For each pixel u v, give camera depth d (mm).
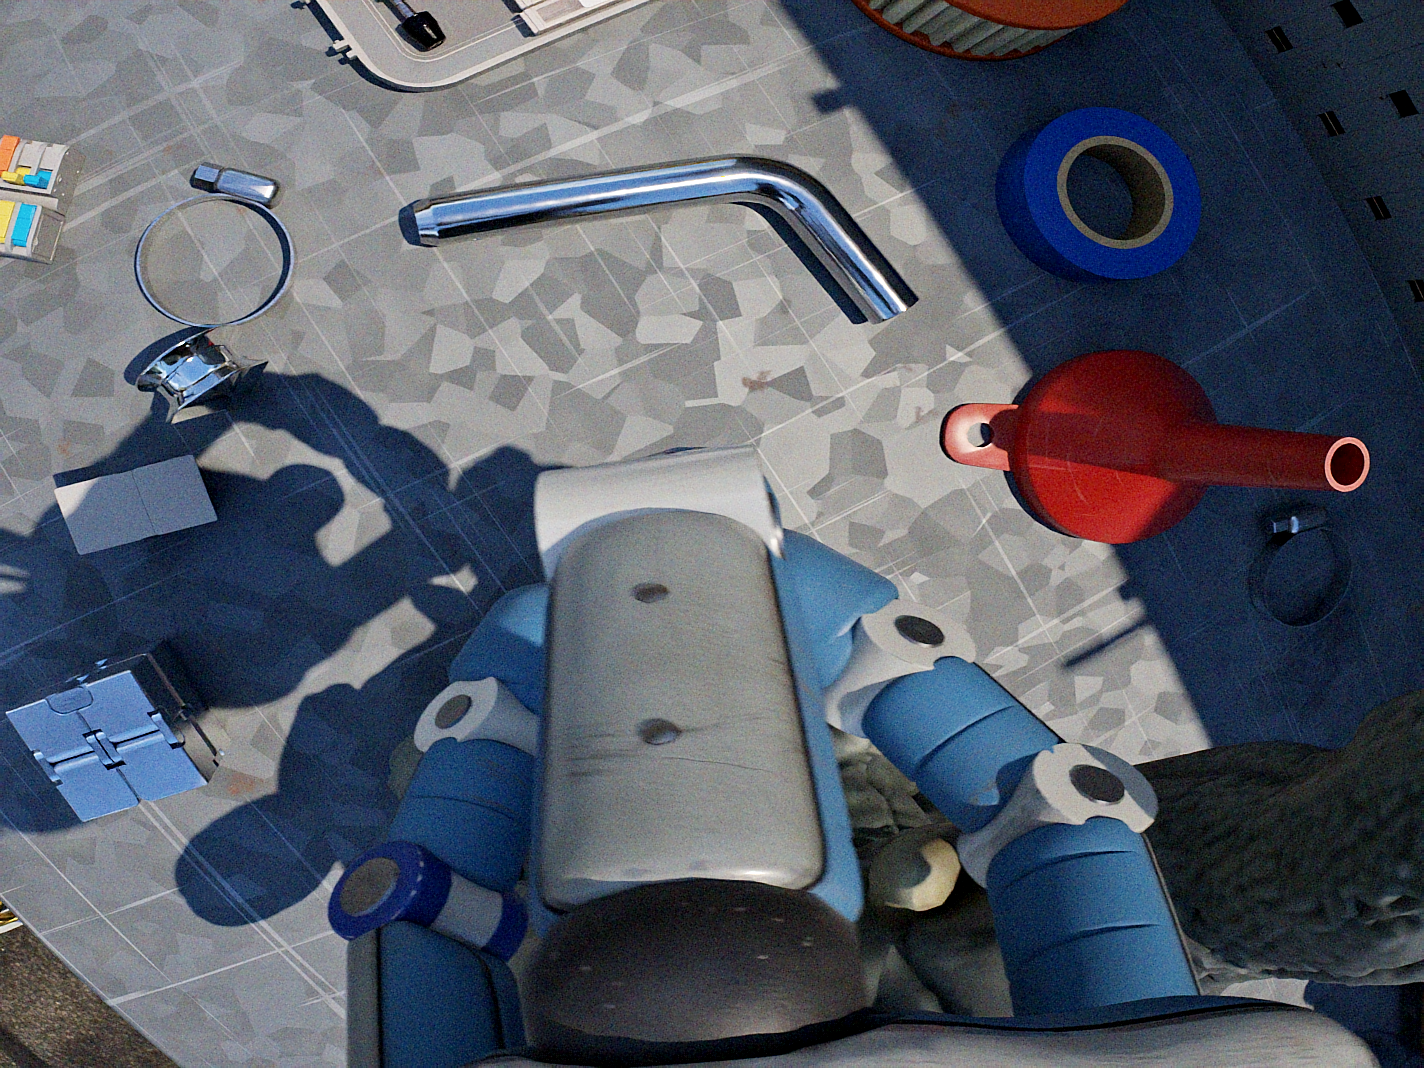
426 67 316
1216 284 355
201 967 298
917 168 338
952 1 299
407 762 268
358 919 122
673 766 64
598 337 323
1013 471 338
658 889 56
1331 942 95
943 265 339
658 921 53
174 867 299
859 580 149
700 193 313
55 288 299
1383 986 373
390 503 313
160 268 304
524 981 54
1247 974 116
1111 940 95
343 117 313
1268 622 357
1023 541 341
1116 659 346
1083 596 345
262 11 309
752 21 332
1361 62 312
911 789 292
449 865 129
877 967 141
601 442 322
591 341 322
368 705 310
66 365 299
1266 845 110
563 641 79
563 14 322
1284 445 253
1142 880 104
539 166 321
